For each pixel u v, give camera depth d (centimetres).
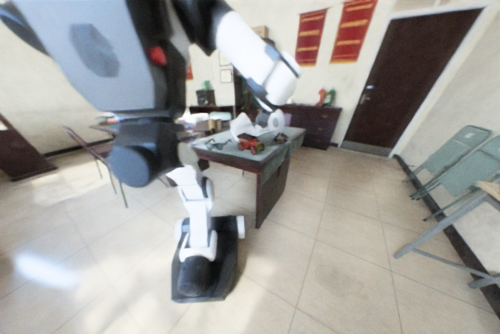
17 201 162.1
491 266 83.8
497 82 118.3
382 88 224.8
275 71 34.4
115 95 29.8
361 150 293.2
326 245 115.4
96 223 133.9
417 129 226.2
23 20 26.0
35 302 79.5
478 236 96.6
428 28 169.4
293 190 179.0
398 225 131.1
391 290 86.8
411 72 198.4
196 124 159.4
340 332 71.6
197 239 82.2
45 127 273.2
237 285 91.8
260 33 248.2
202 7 29.3
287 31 244.9
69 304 79.7
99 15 21.6
